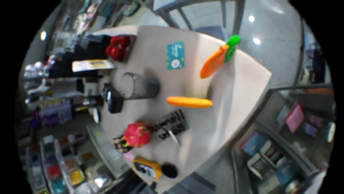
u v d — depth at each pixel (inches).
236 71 6.57
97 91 19.14
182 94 9.31
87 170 25.77
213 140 8.77
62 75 7.59
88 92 16.92
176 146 10.89
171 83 9.59
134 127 9.84
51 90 20.69
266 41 20.30
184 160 10.80
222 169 43.45
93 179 24.70
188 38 7.65
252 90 6.25
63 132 29.51
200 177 49.77
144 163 13.05
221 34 23.57
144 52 10.33
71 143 26.37
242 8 5.83
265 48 22.06
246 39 25.50
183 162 10.93
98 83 18.28
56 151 16.55
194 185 47.23
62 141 21.97
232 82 6.97
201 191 45.95
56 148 17.31
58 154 16.72
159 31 8.76
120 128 15.88
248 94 6.50
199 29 26.42
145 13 43.67
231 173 41.26
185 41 7.87
